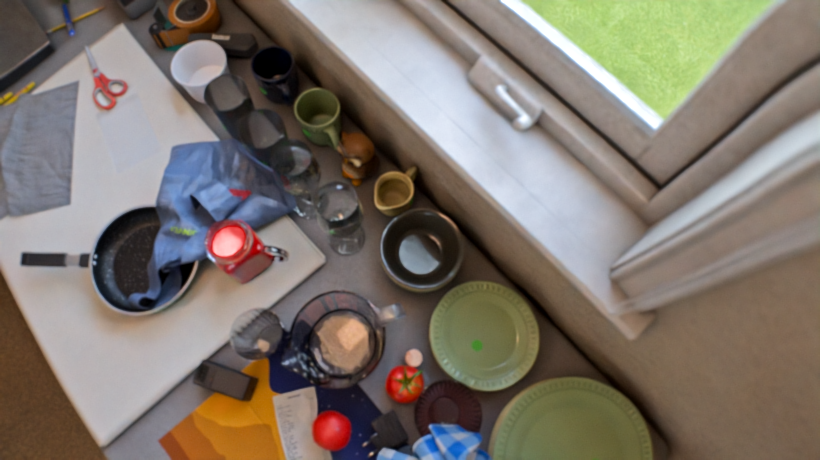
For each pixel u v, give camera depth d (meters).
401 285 0.823
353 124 0.989
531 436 0.757
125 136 0.960
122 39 1.042
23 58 0.999
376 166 0.900
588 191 0.633
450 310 0.826
